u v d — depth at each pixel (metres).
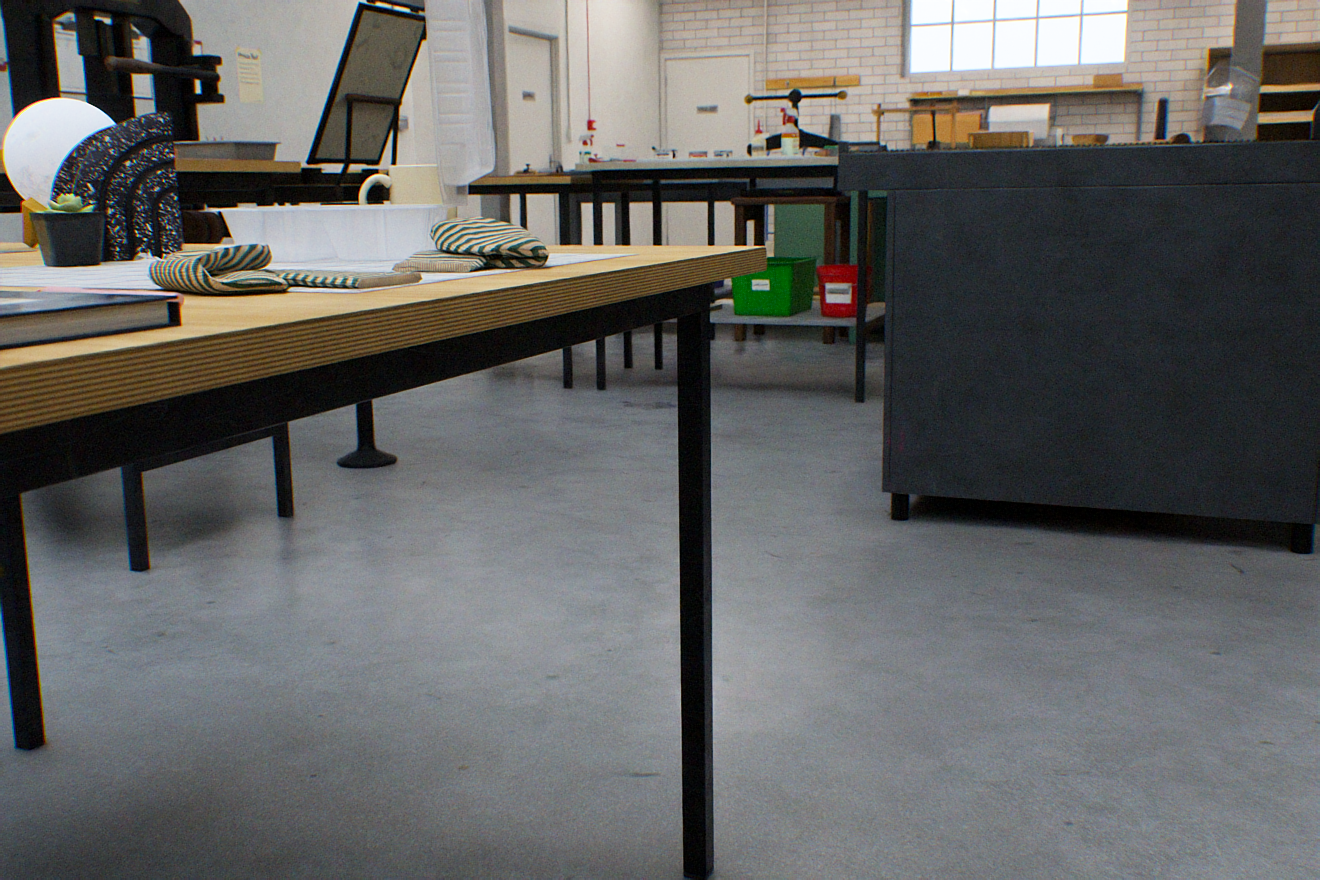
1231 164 2.823
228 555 3.016
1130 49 11.688
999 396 3.084
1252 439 2.897
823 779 1.840
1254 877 1.574
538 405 5.030
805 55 12.608
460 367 0.977
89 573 2.891
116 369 0.597
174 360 0.631
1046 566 2.839
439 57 10.293
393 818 1.744
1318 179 2.768
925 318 3.118
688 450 1.486
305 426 4.655
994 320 3.059
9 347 0.598
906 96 12.321
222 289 0.881
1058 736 1.973
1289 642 2.361
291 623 2.535
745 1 12.736
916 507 3.368
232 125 7.426
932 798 1.780
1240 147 2.811
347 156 3.715
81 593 2.747
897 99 12.357
